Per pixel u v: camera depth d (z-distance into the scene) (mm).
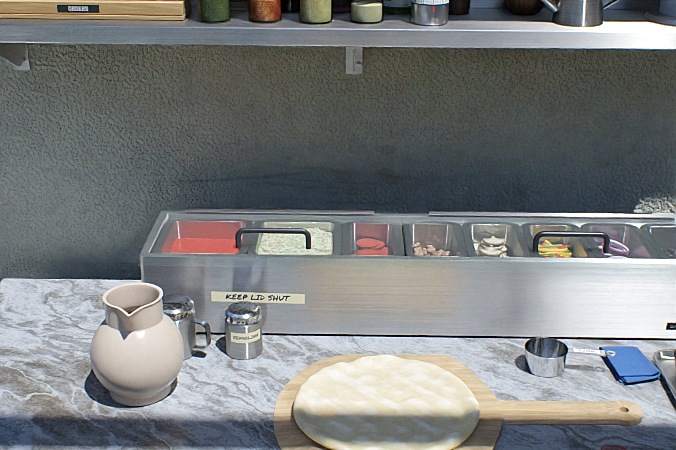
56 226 1988
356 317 1724
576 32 1617
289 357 1672
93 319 1792
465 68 1856
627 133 1900
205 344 1711
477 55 1846
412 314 1720
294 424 1481
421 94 1876
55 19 1668
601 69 1853
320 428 1448
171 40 1630
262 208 1876
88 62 1860
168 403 1538
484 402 1526
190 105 1889
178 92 1880
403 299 1709
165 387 1530
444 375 1577
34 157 1933
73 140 1919
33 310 1823
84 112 1897
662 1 1689
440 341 1727
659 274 1685
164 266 1691
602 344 1722
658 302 1706
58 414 1508
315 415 1482
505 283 1695
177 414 1510
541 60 1848
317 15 1640
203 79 1870
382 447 1408
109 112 1896
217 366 1643
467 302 1710
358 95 1878
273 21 1669
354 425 1460
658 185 1940
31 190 1959
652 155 1916
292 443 1437
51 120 1904
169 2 1657
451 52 1844
